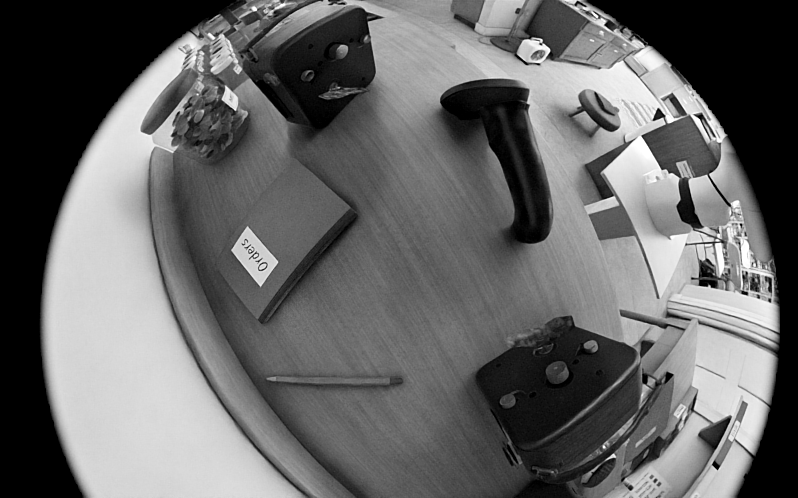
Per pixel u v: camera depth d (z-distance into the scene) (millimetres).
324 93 107
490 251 183
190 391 141
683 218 189
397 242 182
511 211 175
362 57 99
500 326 196
